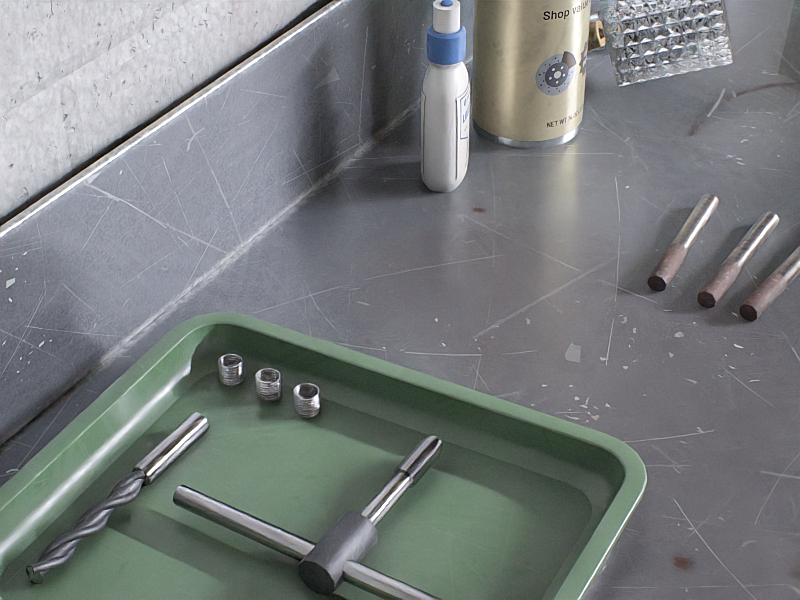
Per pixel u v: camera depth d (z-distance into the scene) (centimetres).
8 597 59.8
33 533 62.5
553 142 88.1
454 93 80.8
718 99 92.6
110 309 71.5
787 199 83.5
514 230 81.2
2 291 64.4
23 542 62.1
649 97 92.9
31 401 68.4
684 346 73.1
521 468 65.6
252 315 75.3
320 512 63.5
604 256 79.2
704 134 89.2
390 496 62.6
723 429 68.2
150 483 64.6
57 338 68.6
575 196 83.9
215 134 74.6
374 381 68.5
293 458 66.2
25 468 63.2
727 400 69.8
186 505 62.6
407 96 90.8
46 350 68.2
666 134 89.3
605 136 89.1
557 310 75.4
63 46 65.6
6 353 65.9
